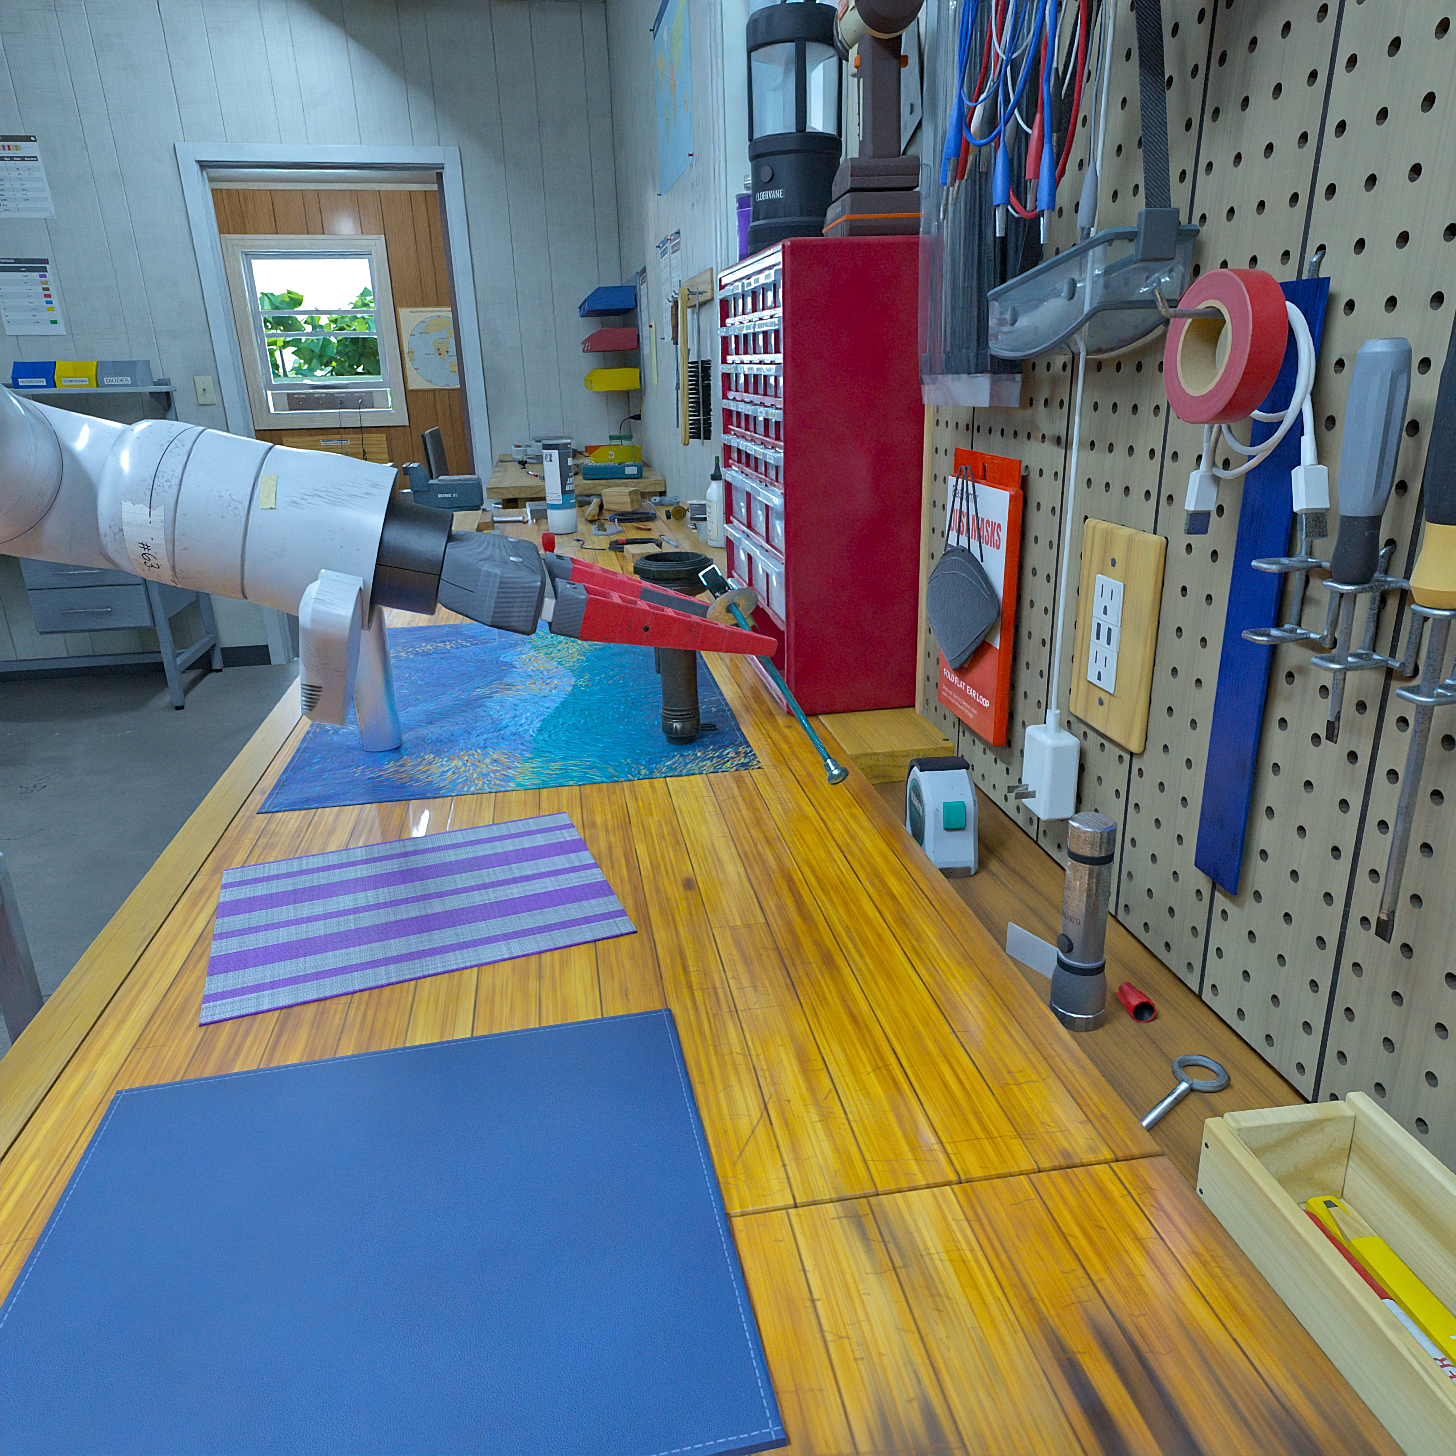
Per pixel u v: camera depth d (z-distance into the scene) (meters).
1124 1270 0.450
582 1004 0.643
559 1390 0.401
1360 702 0.518
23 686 4.731
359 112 4.349
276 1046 0.615
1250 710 0.580
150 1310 0.443
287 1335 0.428
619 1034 0.607
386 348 7.813
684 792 0.952
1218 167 0.590
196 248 4.394
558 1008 0.640
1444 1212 0.459
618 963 0.686
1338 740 0.532
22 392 4.247
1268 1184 0.466
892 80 0.987
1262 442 0.555
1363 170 0.491
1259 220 0.560
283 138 4.335
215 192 7.355
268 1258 0.465
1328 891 0.548
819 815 0.896
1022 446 0.850
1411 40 0.462
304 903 0.774
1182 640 0.655
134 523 0.438
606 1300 0.438
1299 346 0.503
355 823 0.910
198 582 0.461
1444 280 0.453
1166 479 0.658
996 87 0.643
